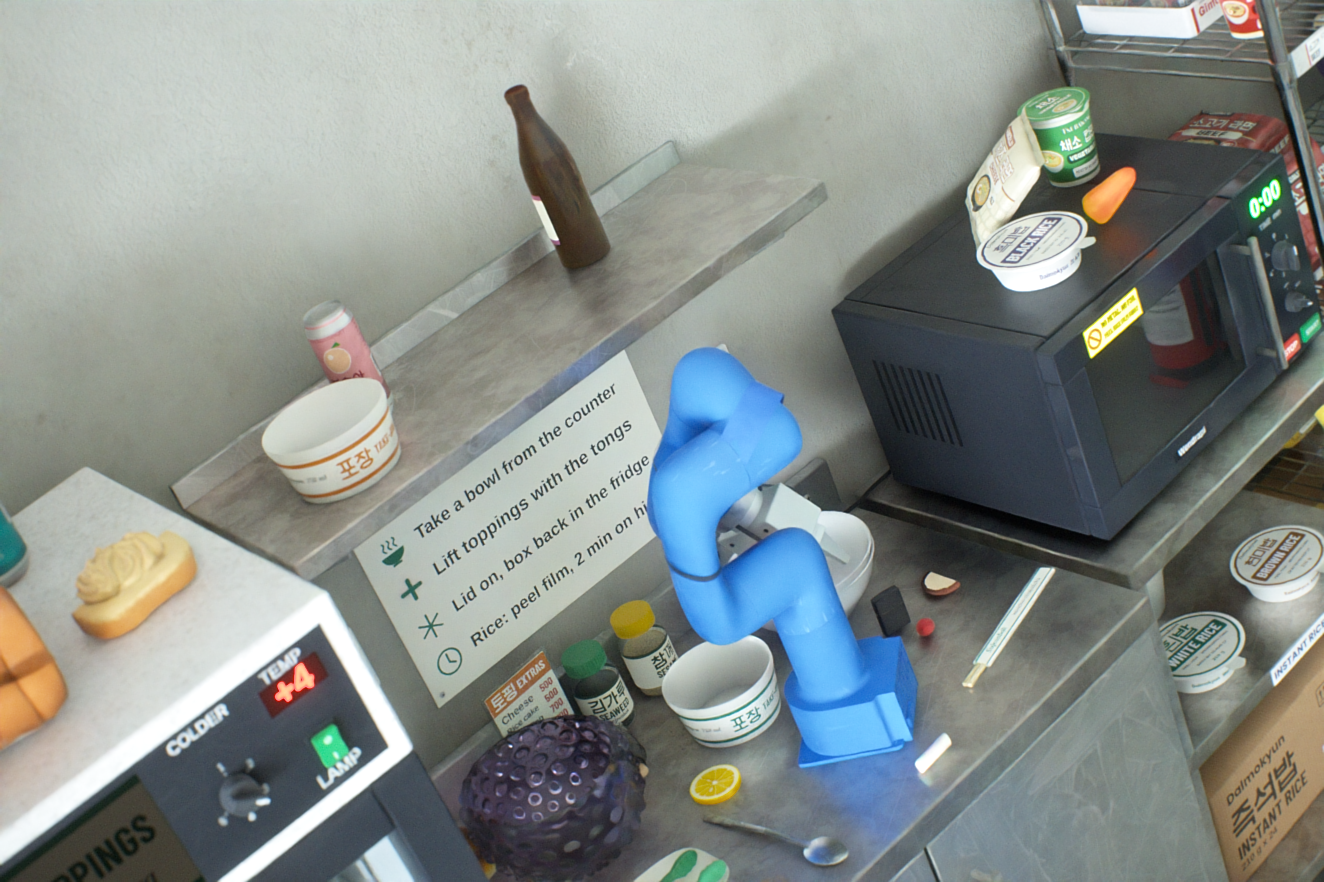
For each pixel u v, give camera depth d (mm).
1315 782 2983
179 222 2204
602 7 2490
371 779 1756
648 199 2522
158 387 2224
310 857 1734
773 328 2746
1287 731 2904
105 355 2179
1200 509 2530
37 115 2082
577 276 2399
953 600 2554
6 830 1556
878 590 2634
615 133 2535
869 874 2198
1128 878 2511
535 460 2544
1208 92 3225
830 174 2760
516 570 2555
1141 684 2450
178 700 1633
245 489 2240
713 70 2610
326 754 1714
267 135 2250
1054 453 2492
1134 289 2454
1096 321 2421
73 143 2113
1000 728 2308
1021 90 2958
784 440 2139
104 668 1726
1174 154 2706
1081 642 2384
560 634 2619
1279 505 3023
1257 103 3310
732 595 2230
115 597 1762
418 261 2397
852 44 2745
